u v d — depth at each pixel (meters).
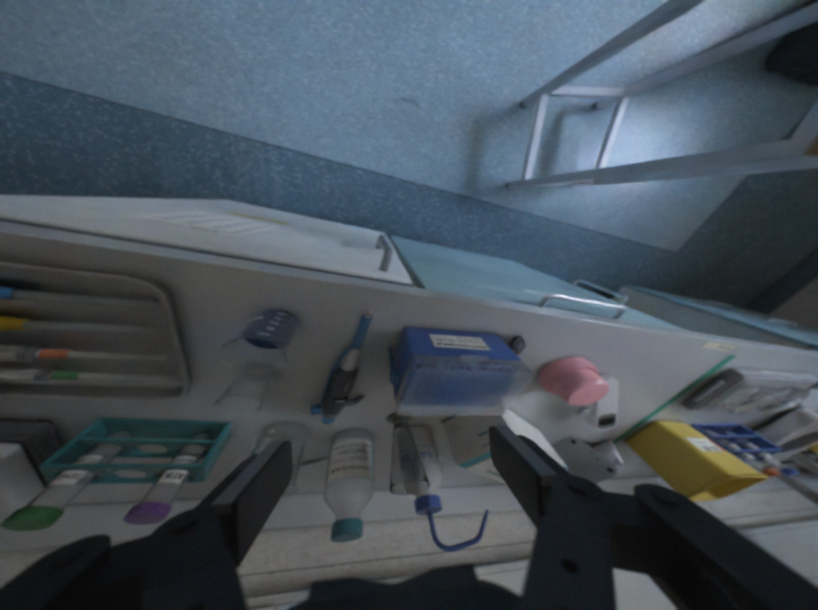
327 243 0.518
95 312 0.244
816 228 1.400
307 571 0.422
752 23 0.859
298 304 0.271
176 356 0.259
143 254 0.222
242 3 0.686
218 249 0.321
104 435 0.331
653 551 0.060
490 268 0.744
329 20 0.725
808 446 0.661
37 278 0.220
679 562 0.059
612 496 0.071
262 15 0.703
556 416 0.480
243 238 0.399
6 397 0.258
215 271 0.239
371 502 0.527
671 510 0.061
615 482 0.712
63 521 0.404
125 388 0.291
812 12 0.470
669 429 0.520
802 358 0.484
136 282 0.212
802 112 1.045
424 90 0.841
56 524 0.399
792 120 1.057
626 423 0.537
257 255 0.332
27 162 0.806
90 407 0.311
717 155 0.413
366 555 0.457
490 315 0.316
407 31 0.759
